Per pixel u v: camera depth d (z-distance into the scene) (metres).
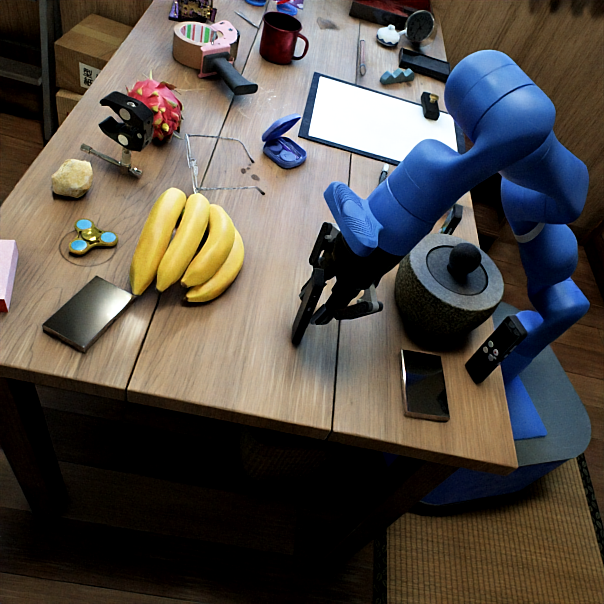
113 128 0.778
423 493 0.850
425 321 0.728
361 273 0.598
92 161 0.837
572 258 0.877
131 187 0.821
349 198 0.543
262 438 1.373
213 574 1.154
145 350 0.649
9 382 0.702
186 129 0.949
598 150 2.000
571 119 1.917
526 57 1.766
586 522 1.454
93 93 0.948
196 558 1.165
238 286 0.749
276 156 0.940
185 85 1.037
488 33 1.719
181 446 1.314
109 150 0.863
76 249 0.706
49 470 0.985
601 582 1.356
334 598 1.183
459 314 0.697
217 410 0.630
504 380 1.247
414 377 0.707
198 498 1.246
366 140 1.066
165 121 0.870
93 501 1.187
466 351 0.778
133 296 0.678
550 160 0.567
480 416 0.710
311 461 1.187
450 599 1.238
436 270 0.730
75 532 1.139
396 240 0.550
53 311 0.651
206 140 0.943
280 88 1.119
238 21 1.266
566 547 1.393
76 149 0.845
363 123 1.104
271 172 0.931
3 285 0.626
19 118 1.928
